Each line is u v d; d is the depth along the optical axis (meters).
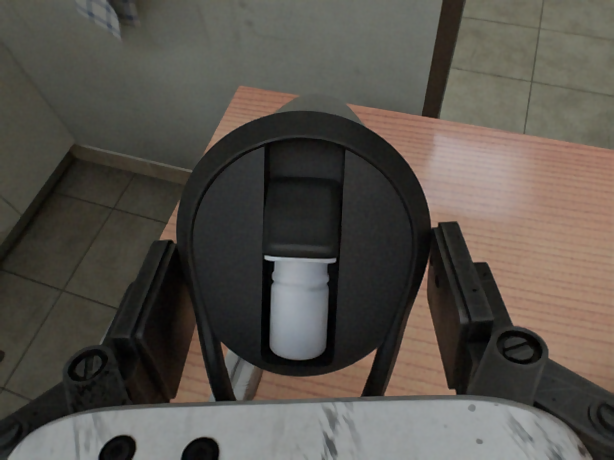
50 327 1.336
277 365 0.134
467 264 0.119
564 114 1.573
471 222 0.502
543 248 0.481
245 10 0.877
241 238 0.128
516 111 1.594
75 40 1.111
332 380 0.433
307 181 0.126
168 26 0.976
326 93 0.994
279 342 0.128
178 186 1.548
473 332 0.107
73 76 1.241
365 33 0.835
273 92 0.621
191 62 1.047
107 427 0.079
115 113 1.330
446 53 0.807
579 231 0.487
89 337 1.312
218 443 0.075
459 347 0.113
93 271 1.415
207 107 1.169
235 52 0.978
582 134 1.526
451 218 0.507
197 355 0.454
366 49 0.864
